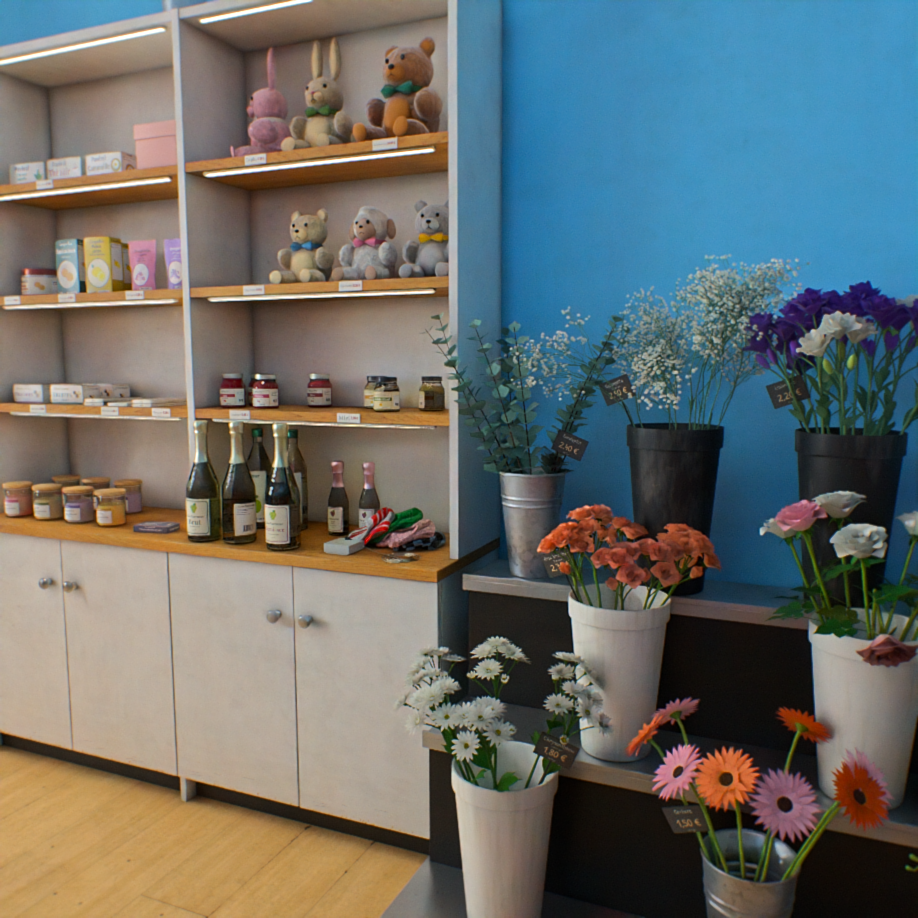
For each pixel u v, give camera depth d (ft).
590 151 6.707
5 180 8.470
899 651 4.231
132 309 8.750
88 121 8.707
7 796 7.737
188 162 7.237
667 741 5.613
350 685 6.686
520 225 7.007
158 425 8.783
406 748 6.540
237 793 7.548
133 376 8.846
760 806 3.901
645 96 6.492
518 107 6.902
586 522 5.130
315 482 8.074
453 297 6.325
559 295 6.939
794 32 6.032
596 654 5.228
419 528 6.860
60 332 9.158
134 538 7.378
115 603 7.623
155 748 7.624
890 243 5.936
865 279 6.025
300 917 6.049
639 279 6.664
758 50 6.138
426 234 6.756
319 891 6.344
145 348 8.738
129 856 6.797
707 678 5.614
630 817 5.202
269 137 7.186
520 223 7.005
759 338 5.231
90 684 7.869
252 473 7.679
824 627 4.543
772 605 5.539
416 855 6.801
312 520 8.136
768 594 5.797
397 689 6.513
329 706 6.792
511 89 6.909
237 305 7.921
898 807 4.781
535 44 6.789
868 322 4.967
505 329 6.951
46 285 8.400
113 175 7.529
